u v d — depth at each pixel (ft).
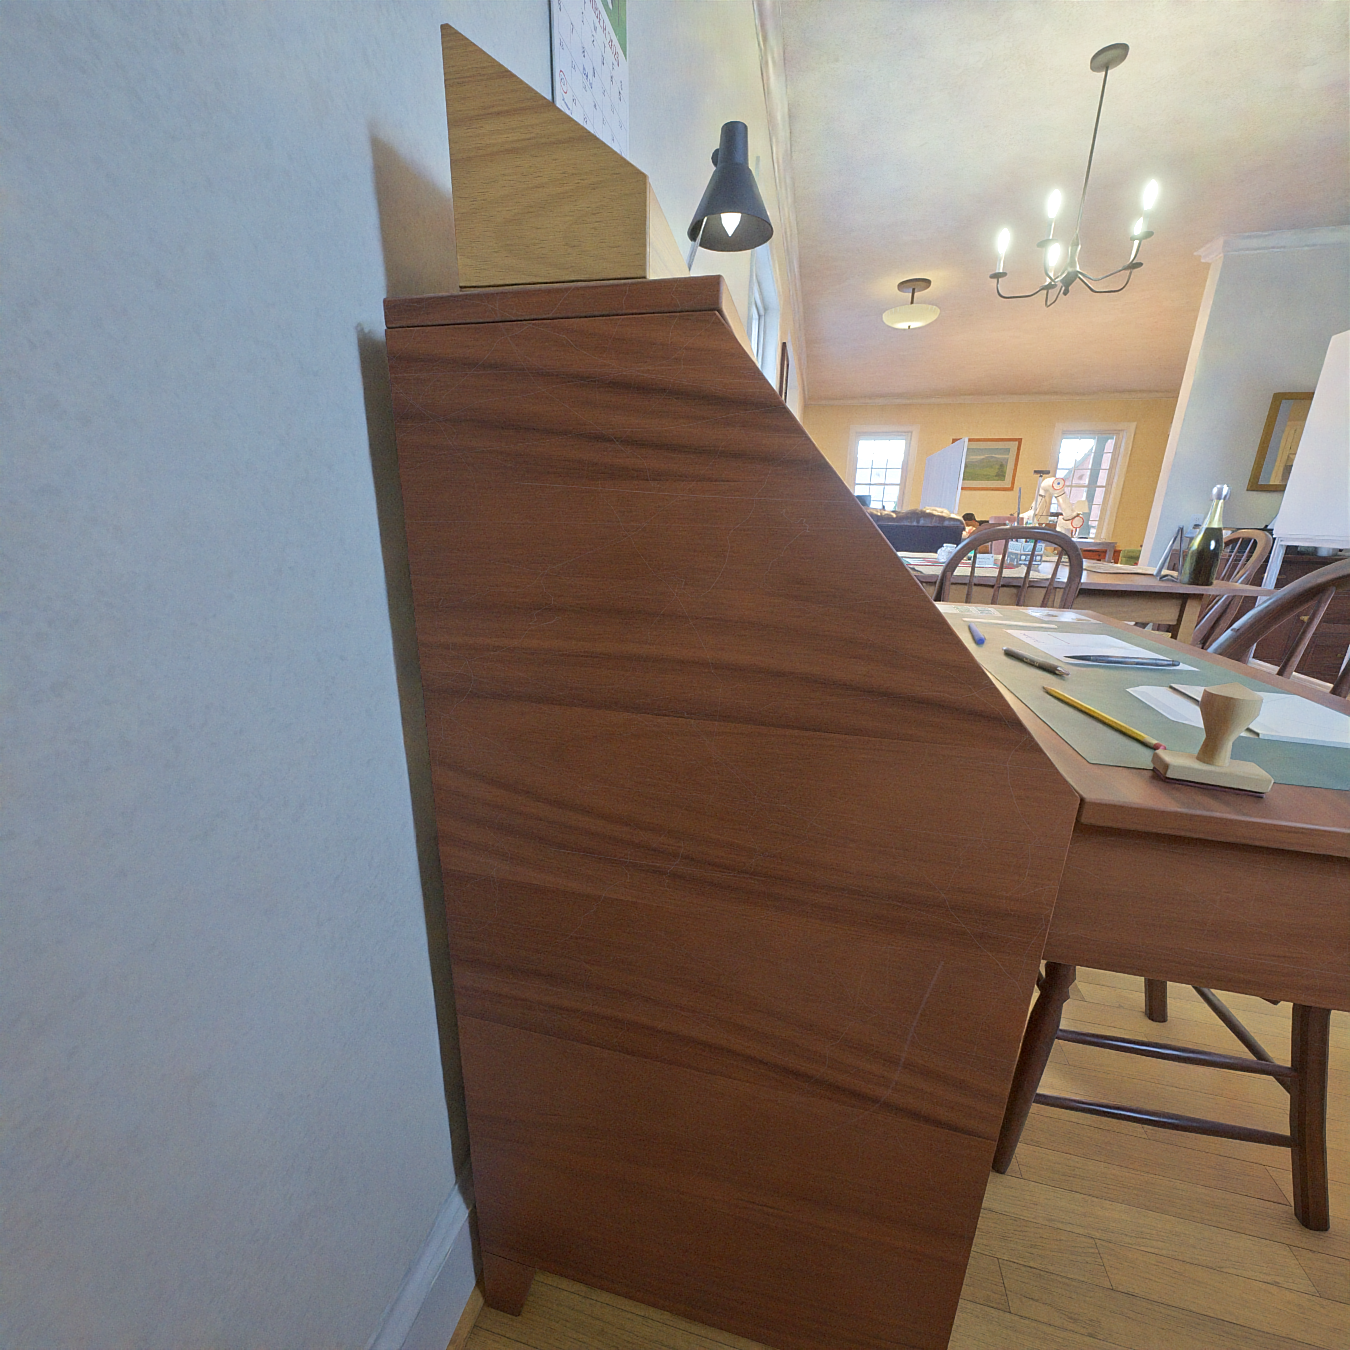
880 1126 1.634
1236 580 7.459
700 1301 2.016
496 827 1.670
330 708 1.443
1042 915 1.361
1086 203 10.324
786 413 1.203
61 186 0.865
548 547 1.405
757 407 1.213
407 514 1.469
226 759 1.191
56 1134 0.960
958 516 13.975
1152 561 13.223
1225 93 7.620
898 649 1.277
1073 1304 2.373
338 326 1.368
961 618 3.552
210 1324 1.266
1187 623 6.894
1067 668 2.402
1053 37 6.798
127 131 0.938
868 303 15.381
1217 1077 3.362
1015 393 25.878
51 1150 0.956
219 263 1.094
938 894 1.408
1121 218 10.806
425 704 1.613
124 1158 1.066
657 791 1.514
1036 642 2.899
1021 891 1.358
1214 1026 3.704
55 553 0.895
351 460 1.440
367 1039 1.678
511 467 1.373
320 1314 1.589
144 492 1.005
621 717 1.481
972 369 21.906
